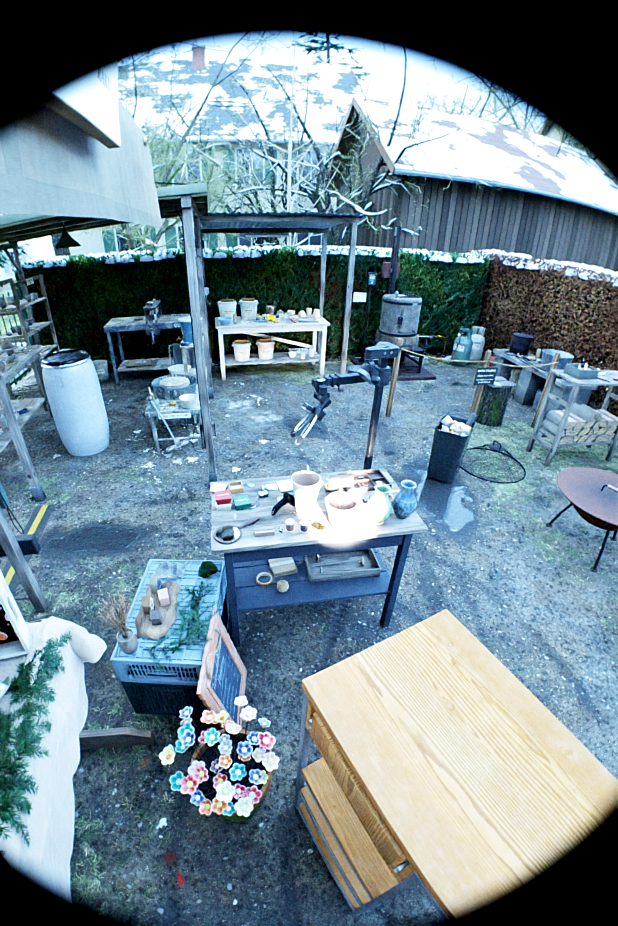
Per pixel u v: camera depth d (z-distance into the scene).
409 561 2.734
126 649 1.581
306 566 2.266
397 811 0.742
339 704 0.940
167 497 3.352
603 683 1.925
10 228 2.835
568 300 4.822
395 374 4.449
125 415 4.760
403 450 4.054
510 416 4.821
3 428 3.905
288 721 1.841
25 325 4.565
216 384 5.656
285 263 5.807
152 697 1.770
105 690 1.947
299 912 1.212
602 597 2.424
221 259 5.662
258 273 5.823
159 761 1.674
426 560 2.742
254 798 1.264
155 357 6.346
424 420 4.670
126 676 1.655
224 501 1.919
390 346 2.038
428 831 0.707
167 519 3.106
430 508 3.239
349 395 5.320
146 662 1.589
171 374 4.722
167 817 1.486
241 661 1.991
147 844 1.396
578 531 2.986
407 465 3.806
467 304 6.722
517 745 0.838
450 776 0.794
